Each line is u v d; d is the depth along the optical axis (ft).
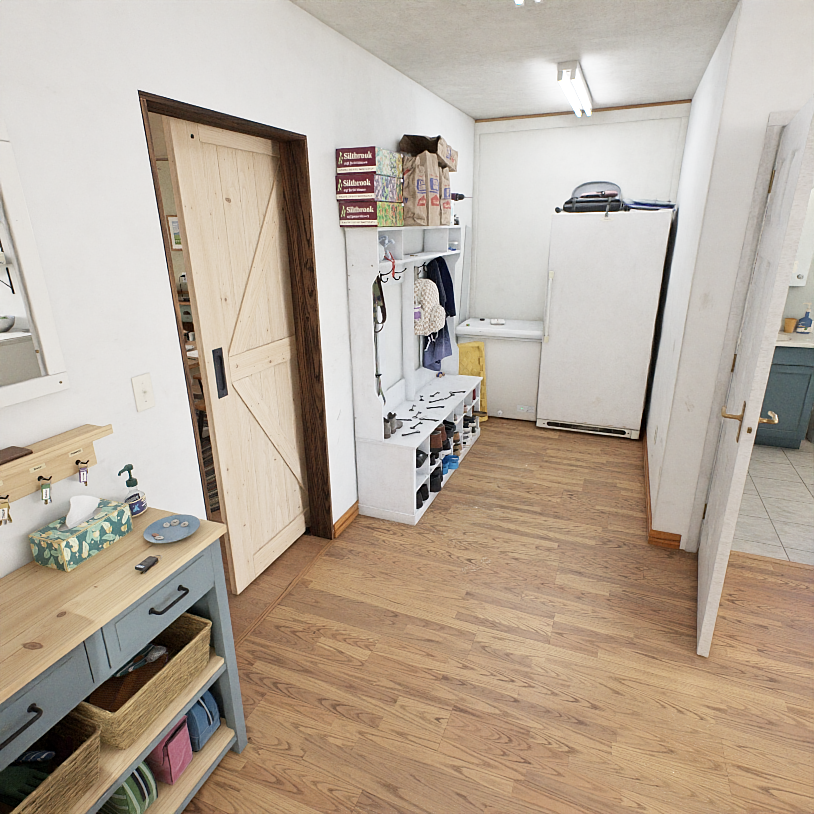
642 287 12.911
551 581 8.671
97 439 4.755
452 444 12.318
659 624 7.745
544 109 13.971
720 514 7.055
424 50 9.083
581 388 14.206
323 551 9.512
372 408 9.878
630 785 5.579
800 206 5.317
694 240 8.694
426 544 9.699
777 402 13.211
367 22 7.813
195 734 5.504
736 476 6.305
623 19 7.900
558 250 13.365
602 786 5.569
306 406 9.135
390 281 10.803
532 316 16.318
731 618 7.860
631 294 13.049
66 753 4.384
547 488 11.685
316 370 8.826
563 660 7.124
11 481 4.380
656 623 7.764
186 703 5.083
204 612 5.534
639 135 13.885
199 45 5.756
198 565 4.932
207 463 13.098
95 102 4.755
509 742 6.026
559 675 6.893
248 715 6.398
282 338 8.778
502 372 15.374
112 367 5.183
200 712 5.562
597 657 7.170
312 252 8.179
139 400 5.494
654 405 12.498
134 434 5.507
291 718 6.348
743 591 8.423
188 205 6.590
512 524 10.309
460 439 13.113
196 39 5.712
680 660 7.121
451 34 8.346
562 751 5.925
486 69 10.254
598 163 14.418
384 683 6.799
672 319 10.705
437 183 10.391
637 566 9.031
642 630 7.634
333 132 8.380
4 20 4.057
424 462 10.845
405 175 9.406
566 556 9.311
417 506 10.457
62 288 4.649
